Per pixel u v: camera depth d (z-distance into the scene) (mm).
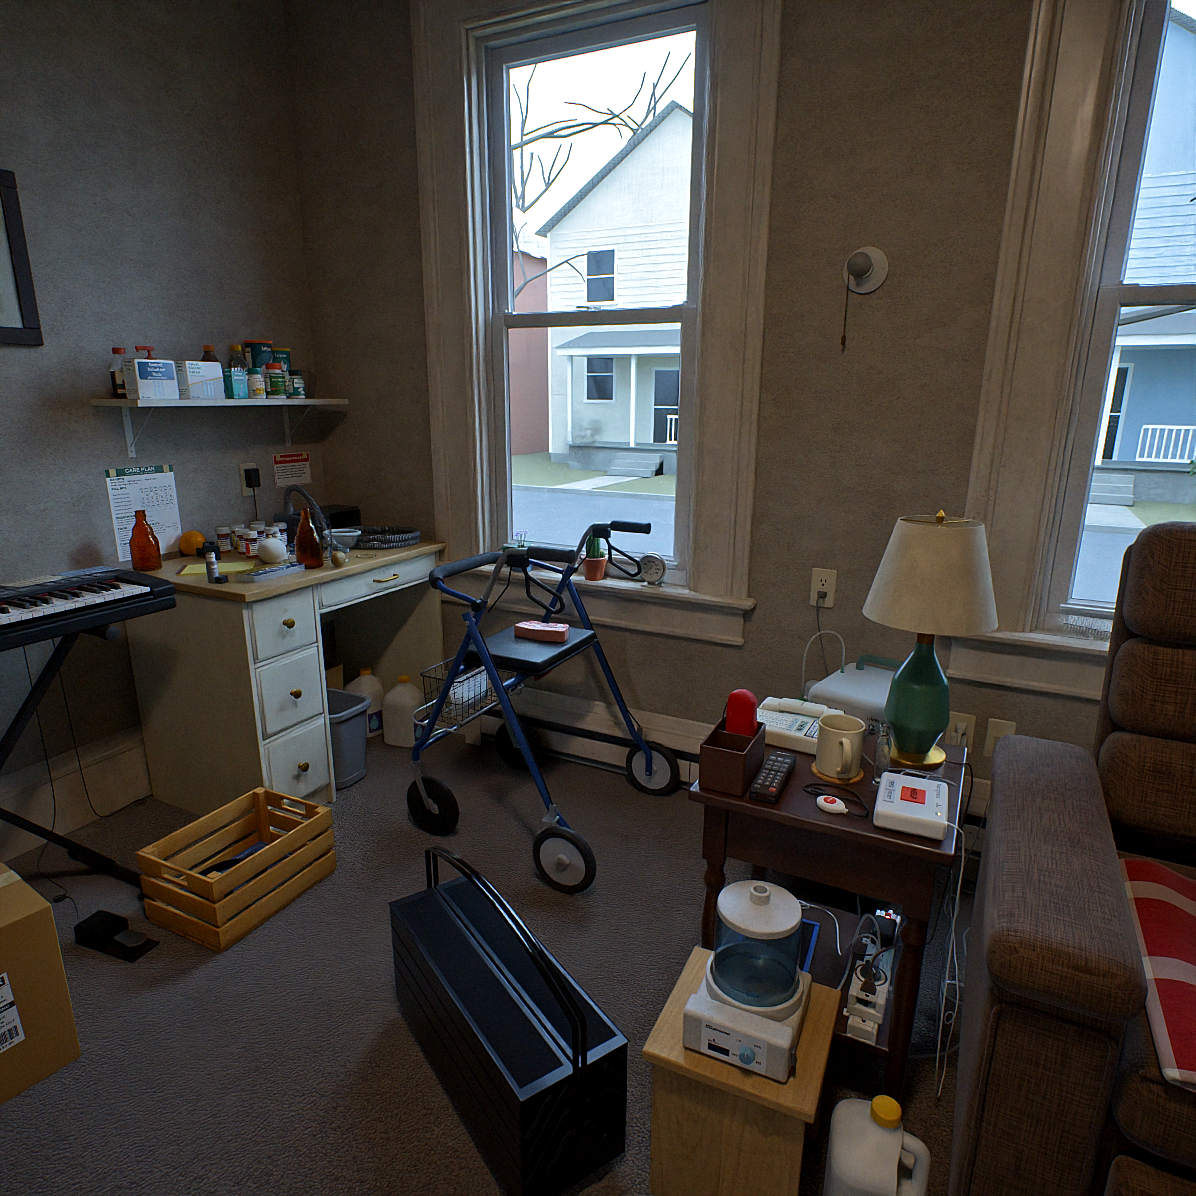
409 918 1554
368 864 2186
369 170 2646
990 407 1946
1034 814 1251
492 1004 1337
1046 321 1864
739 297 2174
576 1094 1233
